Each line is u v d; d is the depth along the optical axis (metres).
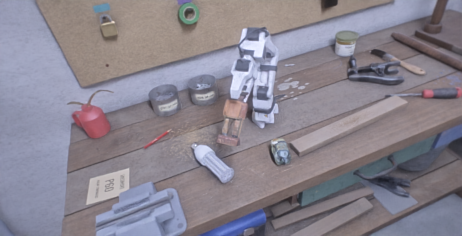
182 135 0.894
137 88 1.031
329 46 1.239
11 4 0.757
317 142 0.777
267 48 0.701
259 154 0.796
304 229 1.254
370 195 1.363
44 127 0.986
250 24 1.010
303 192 0.802
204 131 0.896
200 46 0.988
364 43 1.225
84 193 0.758
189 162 0.803
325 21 1.170
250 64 0.605
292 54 1.205
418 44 1.113
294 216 1.307
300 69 1.119
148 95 0.964
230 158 0.797
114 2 0.811
